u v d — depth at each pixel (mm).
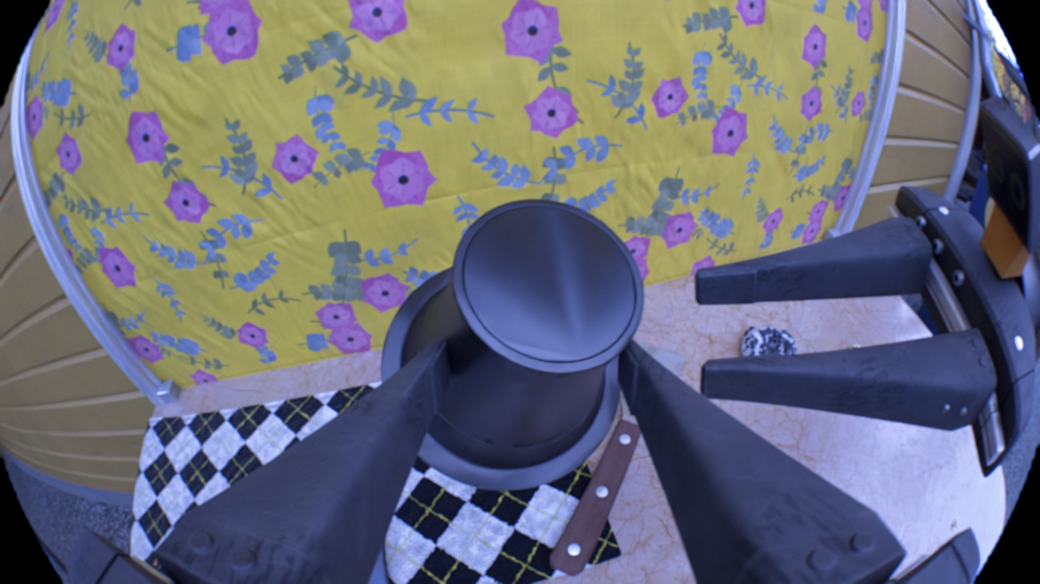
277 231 403
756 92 434
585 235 134
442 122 381
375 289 491
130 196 310
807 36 388
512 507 384
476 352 119
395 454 84
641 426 108
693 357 512
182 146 306
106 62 207
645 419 105
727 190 531
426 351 127
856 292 130
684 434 77
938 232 105
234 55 274
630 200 502
